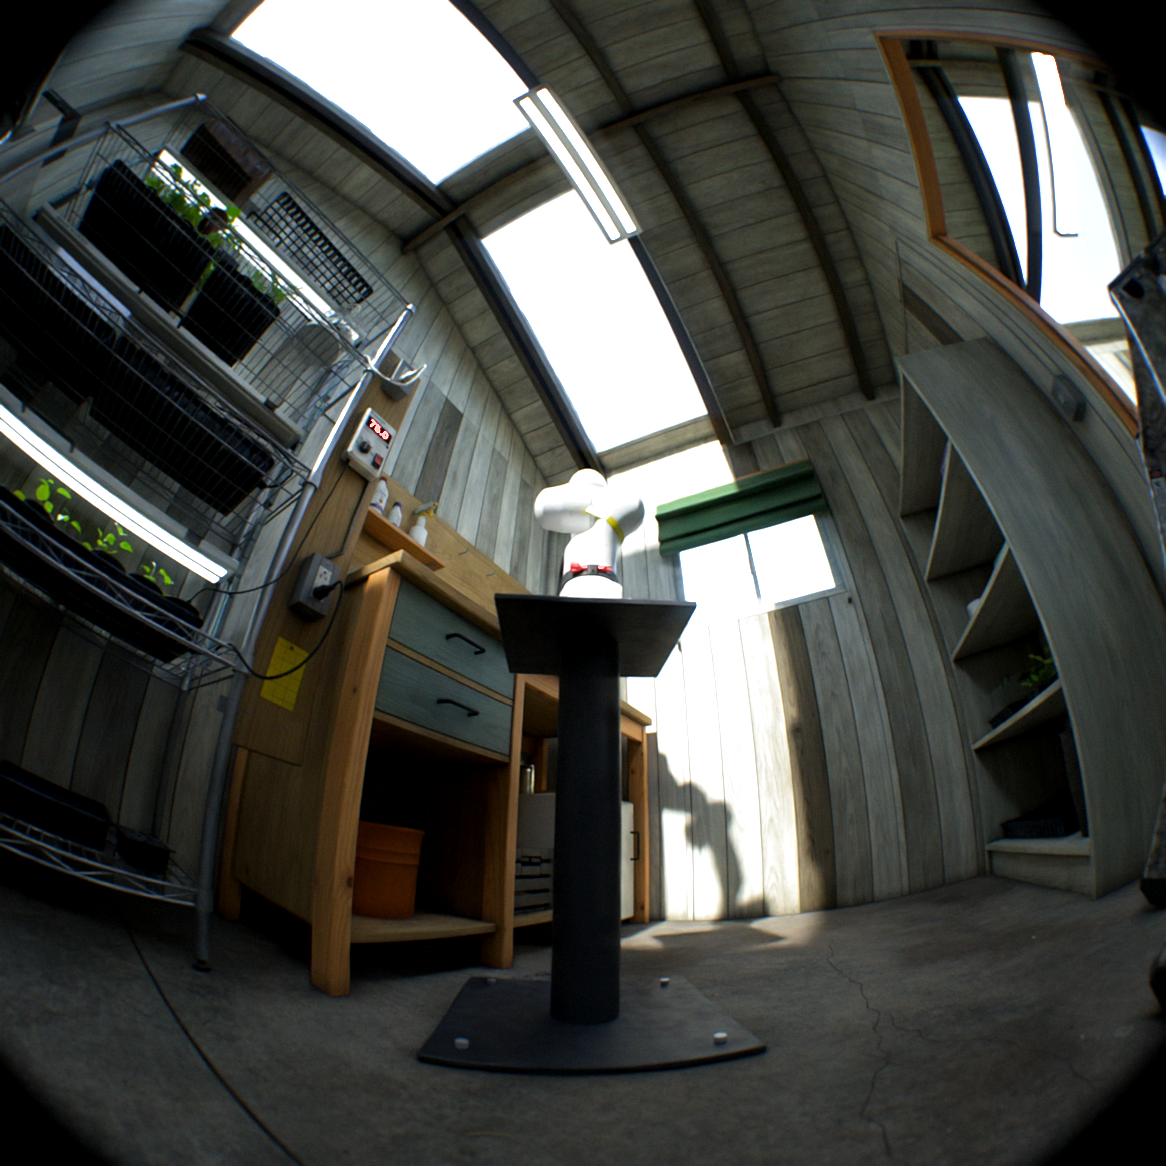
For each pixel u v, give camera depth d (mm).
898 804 1321
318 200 1544
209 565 817
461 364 2462
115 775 652
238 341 1011
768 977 682
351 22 713
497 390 2739
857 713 1570
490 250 2222
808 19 588
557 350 2551
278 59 752
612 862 667
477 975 773
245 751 942
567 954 579
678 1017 518
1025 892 613
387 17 751
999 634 1203
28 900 230
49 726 527
